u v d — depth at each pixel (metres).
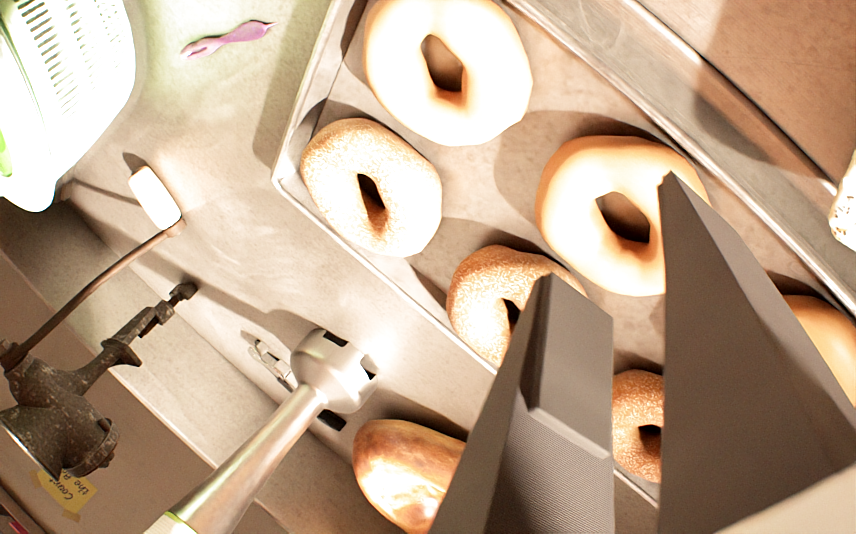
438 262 0.454
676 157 0.298
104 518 1.342
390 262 0.471
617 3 0.282
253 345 0.716
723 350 0.074
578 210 0.335
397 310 0.523
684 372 0.077
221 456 0.737
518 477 0.100
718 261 0.086
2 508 1.376
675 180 0.110
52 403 0.580
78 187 0.736
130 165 0.624
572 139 0.326
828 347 0.293
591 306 0.133
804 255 0.280
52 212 0.783
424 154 0.399
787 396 0.061
